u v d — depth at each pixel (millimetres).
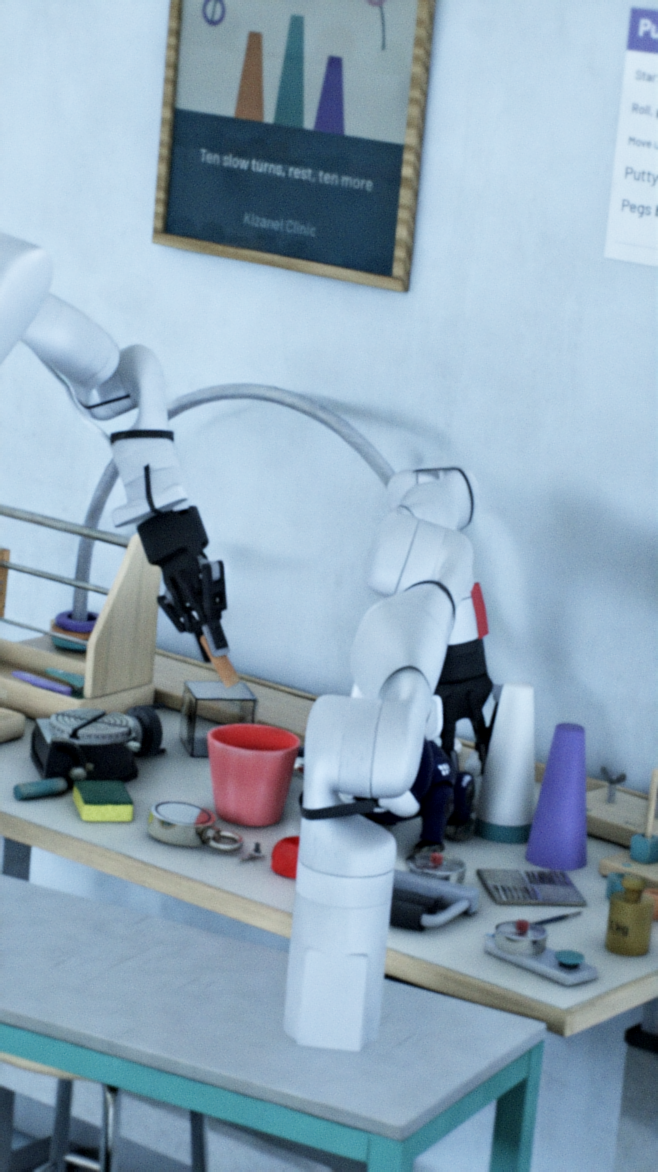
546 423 3794
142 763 3757
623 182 3679
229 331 4087
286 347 4031
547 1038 3916
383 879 2906
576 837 3499
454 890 3323
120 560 4261
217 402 4116
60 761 3621
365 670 3030
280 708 3960
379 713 2877
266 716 3918
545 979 3154
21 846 4115
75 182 4221
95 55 4169
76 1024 2929
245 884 3358
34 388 4319
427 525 3263
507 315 3809
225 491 4127
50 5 4208
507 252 3797
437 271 3866
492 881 3423
